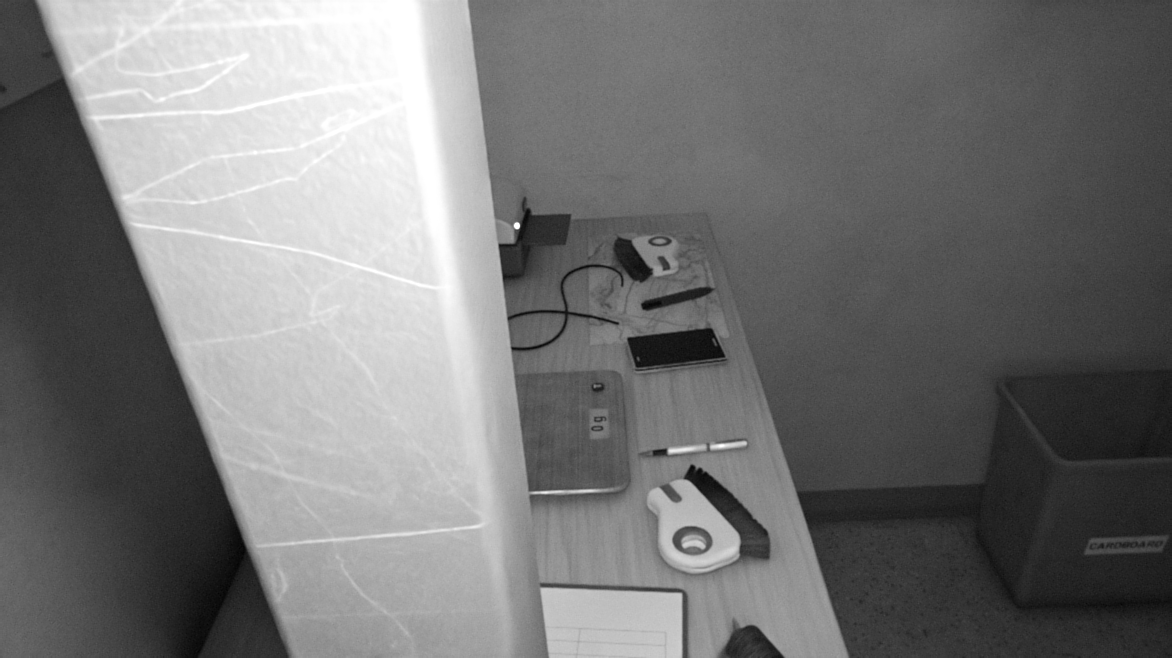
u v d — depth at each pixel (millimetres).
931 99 1551
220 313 65
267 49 54
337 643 86
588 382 1118
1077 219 1684
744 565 858
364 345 66
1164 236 1706
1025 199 1660
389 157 58
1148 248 1720
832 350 1849
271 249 62
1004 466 1858
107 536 703
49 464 635
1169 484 1646
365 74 55
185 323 65
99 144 58
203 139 57
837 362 1866
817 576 840
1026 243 1712
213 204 60
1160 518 1701
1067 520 1702
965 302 1786
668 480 972
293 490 74
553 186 1637
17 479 601
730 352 1193
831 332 1824
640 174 1625
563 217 1491
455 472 73
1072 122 1577
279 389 69
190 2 52
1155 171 1631
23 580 602
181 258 62
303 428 71
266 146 57
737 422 1057
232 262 62
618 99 1546
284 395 69
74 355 671
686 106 1554
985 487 1968
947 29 1485
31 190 631
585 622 803
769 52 1503
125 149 58
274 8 53
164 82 55
